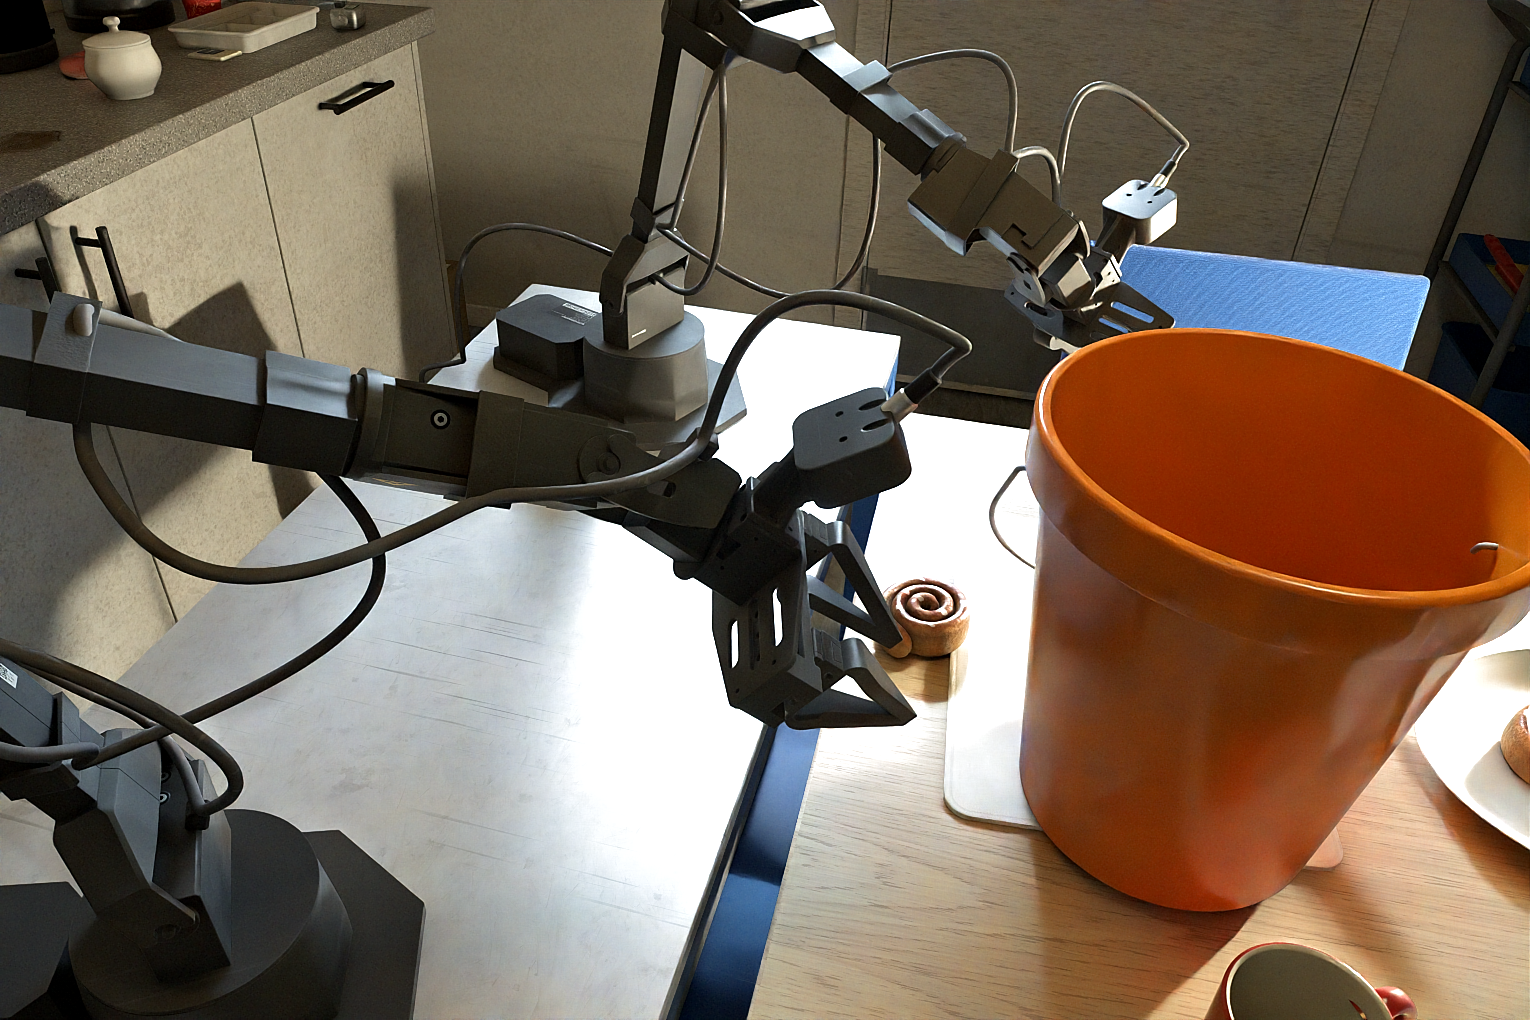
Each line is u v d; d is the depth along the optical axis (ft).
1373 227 7.440
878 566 3.021
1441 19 6.661
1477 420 1.946
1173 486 2.350
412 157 6.393
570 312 3.979
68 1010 1.873
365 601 1.616
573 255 8.933
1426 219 7.332
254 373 1.411
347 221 5.847
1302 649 1.574
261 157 5.069
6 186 3.637
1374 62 6.846
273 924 1.831
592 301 4.474
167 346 1.376
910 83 7.563
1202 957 2.072
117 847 1.579
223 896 1.815
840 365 4.098
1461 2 6.585
